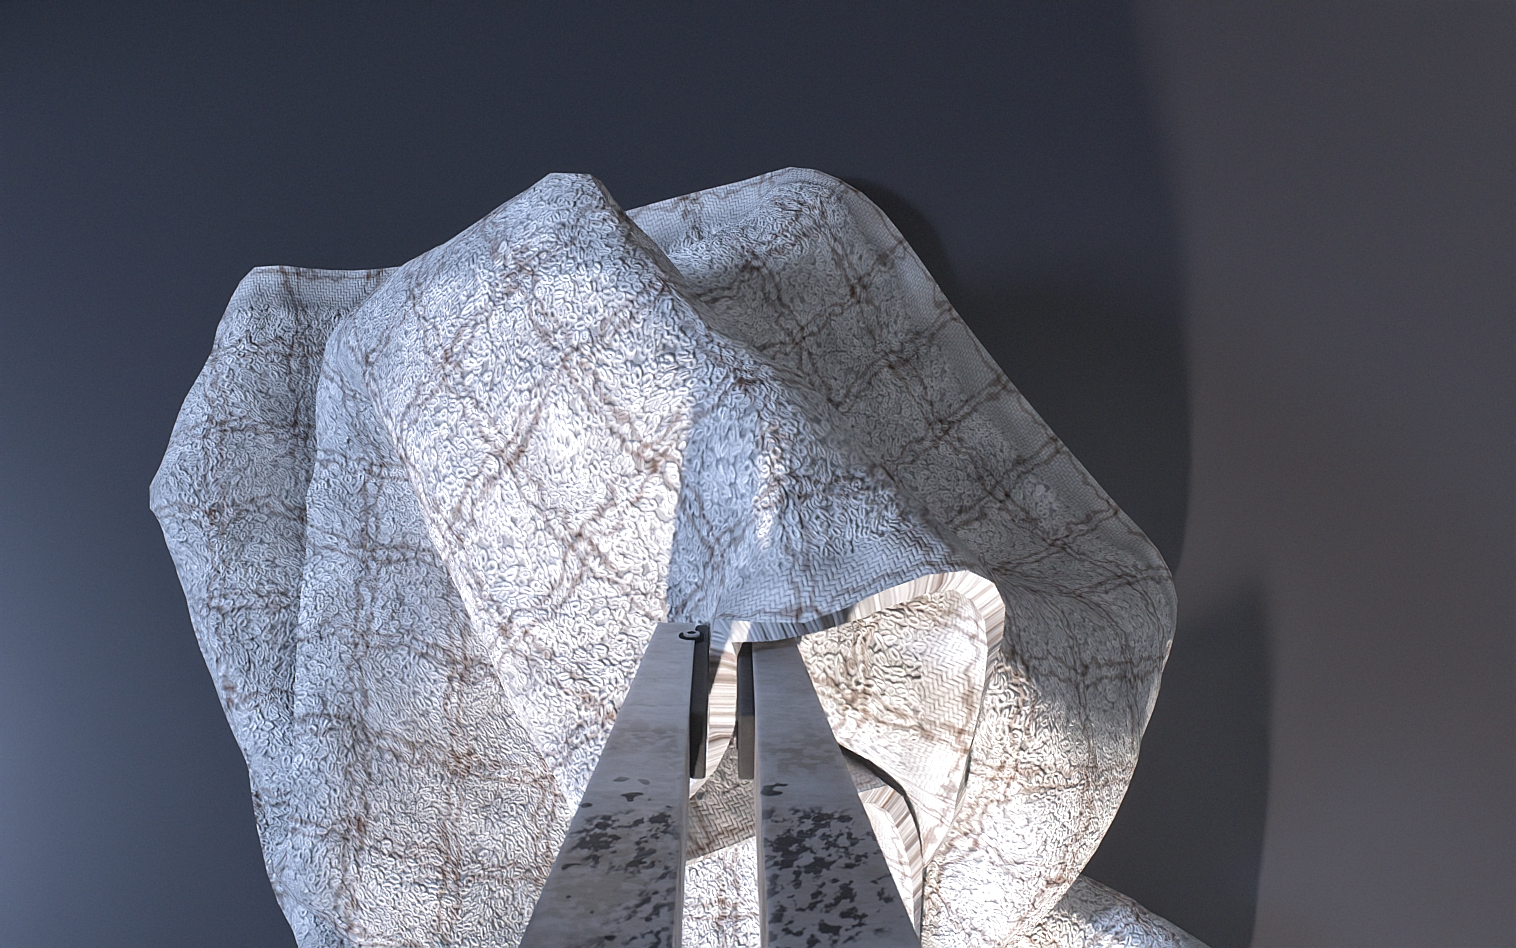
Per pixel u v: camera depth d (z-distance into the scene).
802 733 0.149
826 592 0.171
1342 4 0.326
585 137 0.295
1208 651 0.277
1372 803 0.271
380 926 0.219
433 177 0.289
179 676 0.256
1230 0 0.322
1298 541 0.285
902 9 0.311
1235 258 0.302
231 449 0.247
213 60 0.292
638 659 0.196
